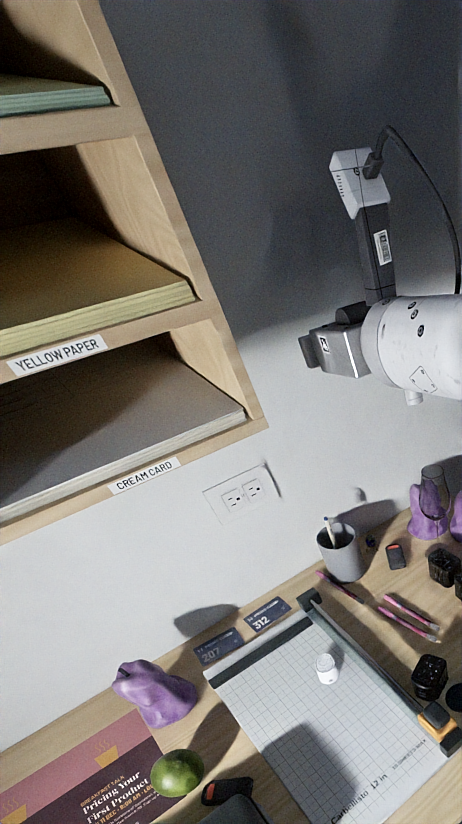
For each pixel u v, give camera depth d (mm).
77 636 706
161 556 724
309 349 476
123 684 663
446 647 830
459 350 342
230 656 807
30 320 288
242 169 520
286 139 531
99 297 309
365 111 568
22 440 384
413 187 660
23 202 422
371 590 916
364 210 354
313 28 493
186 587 788
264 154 525
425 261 740
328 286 659
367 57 538
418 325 353
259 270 589
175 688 737
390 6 526
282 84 502
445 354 342
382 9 522
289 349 673
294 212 578
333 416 791
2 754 726
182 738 736
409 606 889
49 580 632
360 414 827
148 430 389
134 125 264
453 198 710
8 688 680
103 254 367
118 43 412
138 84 433
